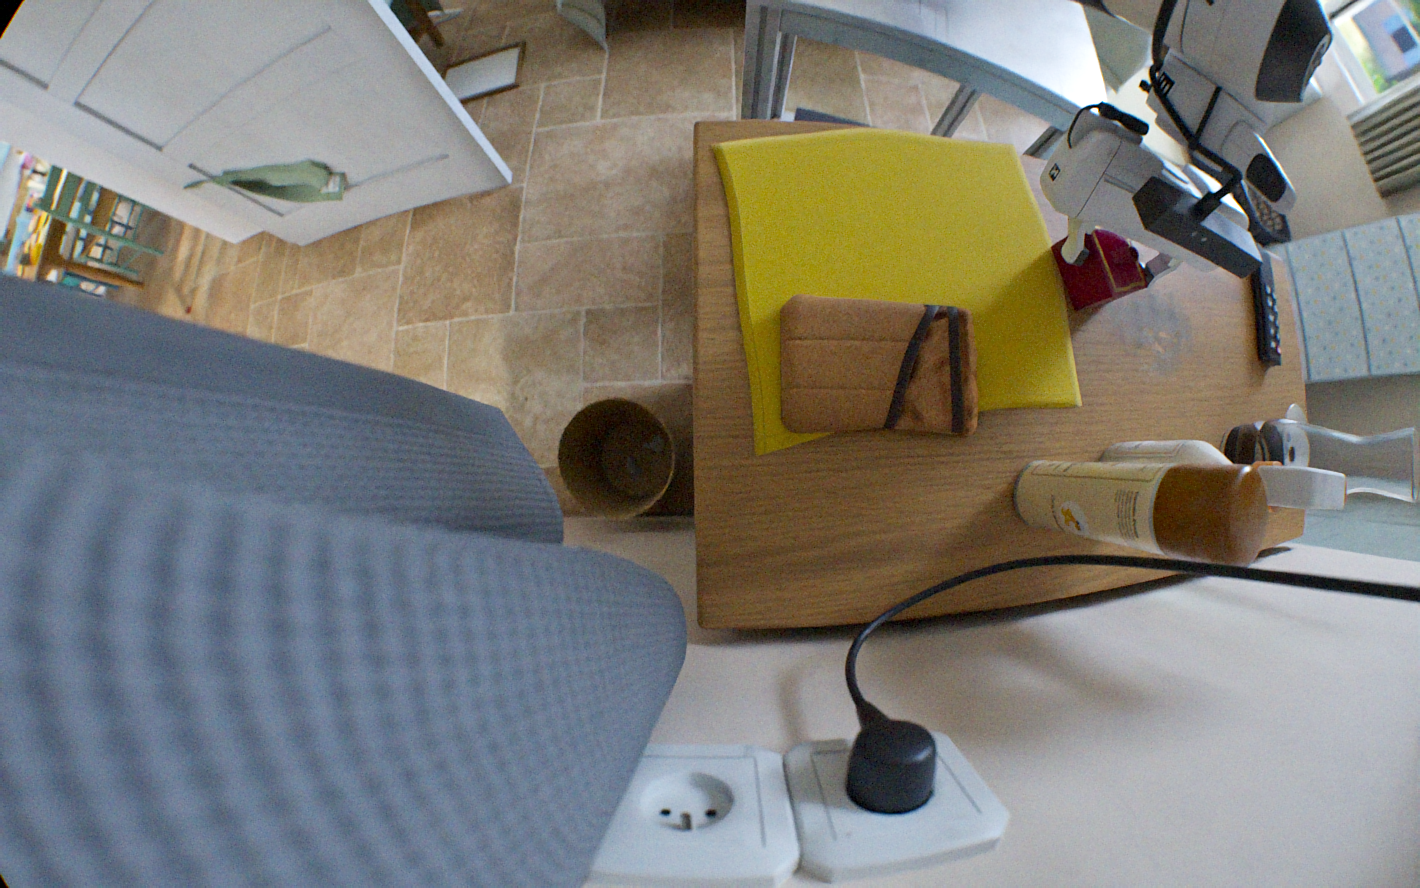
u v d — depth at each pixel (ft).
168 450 0.173
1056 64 1.154
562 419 3.806
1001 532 1.115
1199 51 0.316
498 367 3.806
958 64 1.233
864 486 1.115
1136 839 0.311
